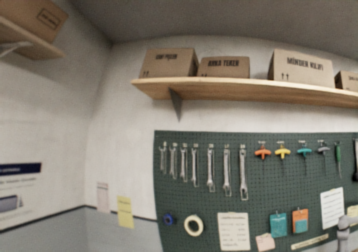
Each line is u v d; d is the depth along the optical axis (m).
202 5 0.653
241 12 0.783
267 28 0.958
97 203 0.364
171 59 0.581
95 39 0.382
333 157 1.040
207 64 0.666
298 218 0.830
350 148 1.110
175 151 0.686
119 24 0.465
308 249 0.856
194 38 0.865
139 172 0.573
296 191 0.898
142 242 0.463
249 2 0.720
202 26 0.814
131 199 0.506
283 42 1.120
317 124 1.074
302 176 0.932
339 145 1.078
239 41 0.988
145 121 0.648
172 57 0.584
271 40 1.085
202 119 0.804
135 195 0.526
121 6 0.376
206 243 0.631
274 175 0.873
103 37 0.446
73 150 0.291
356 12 0.811
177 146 0.696
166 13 0.598
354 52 1.259
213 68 0.672
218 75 0.673
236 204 0.757
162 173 0.626
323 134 1.048
